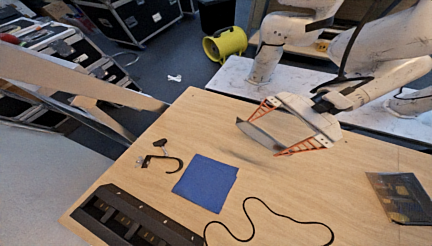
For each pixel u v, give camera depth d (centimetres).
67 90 26.9
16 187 45.4
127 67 187.7
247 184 41.1
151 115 145.8
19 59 20.2
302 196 39.0
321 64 178.6
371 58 20.0
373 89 21.5
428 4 13.5
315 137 25.2
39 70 22.4
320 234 34.7
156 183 42.0
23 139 87.8
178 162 45.0
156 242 33.9
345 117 54.1
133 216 34.0
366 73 22.1
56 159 78.2
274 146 28.9
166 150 47.3
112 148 128.0
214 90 64.5
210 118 53.4
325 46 163.7
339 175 41.5
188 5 225.5
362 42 19.4
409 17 14.7
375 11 144.9
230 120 52.6
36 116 123.2
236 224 36.2
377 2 15.4
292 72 68.1
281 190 40.0
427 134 49.5
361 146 45.9
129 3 158.5
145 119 143.4
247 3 280.3
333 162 43.5
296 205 38.0
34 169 59.8
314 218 36.4
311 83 63.9
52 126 137.2
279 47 47.3
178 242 31.2
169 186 41.4
